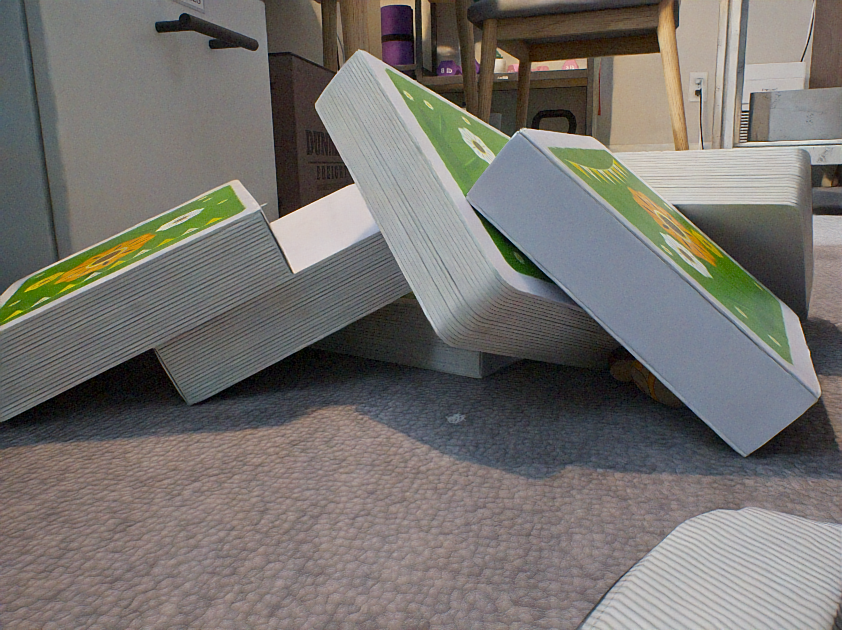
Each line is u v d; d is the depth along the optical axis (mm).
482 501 256
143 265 336
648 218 331
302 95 1152
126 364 453
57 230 531
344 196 494
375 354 448
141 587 209
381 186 333
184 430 334
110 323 338
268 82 861
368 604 198
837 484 262
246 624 190
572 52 1777
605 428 323
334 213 458
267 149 862
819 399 354
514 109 2986
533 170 298
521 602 197
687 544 213
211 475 284
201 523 246
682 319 285
